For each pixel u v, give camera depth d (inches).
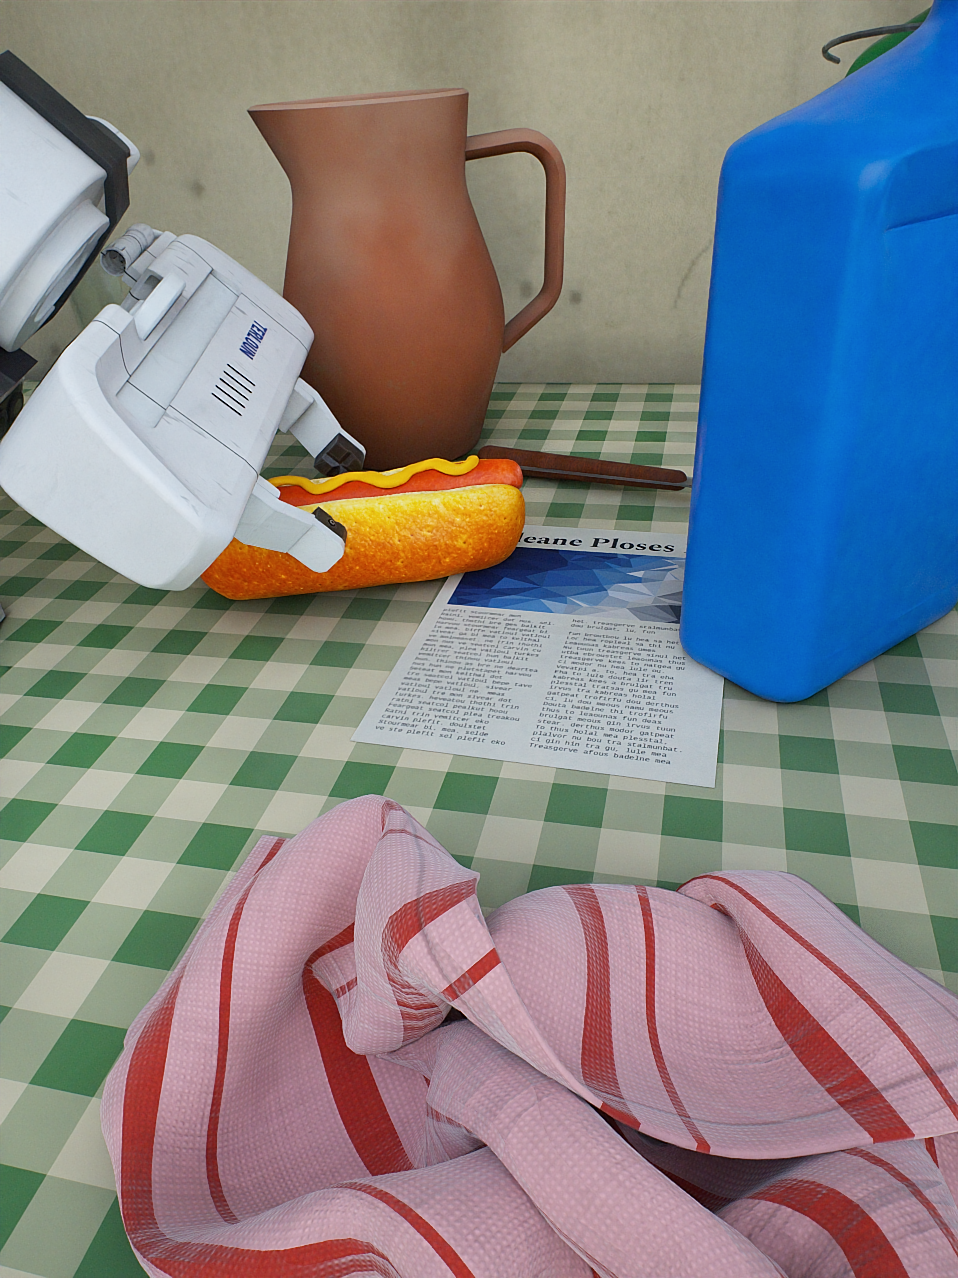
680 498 18.59
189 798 11.90
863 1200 5.67
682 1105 6.76
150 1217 6.67
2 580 17.56
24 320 12.57
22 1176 7.91
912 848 10.34
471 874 6.97
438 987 6.38
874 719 12.30
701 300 25.09
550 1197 5.64
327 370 19.09
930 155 9.17
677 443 21.11
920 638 13.82
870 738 11.98
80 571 17.66
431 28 23.03
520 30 22.62
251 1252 5.90
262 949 8.01
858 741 11.94
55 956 9.88
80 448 10.98
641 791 11.43
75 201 12.25
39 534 19.25
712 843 10.61
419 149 17.27
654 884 10.16
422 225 17.90
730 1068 7.35
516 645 14.40
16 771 12.61
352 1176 7.59
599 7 21.99
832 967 7.50
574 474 19.13
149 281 14.65
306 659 14.49
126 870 10.89
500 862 10.59
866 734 12.05
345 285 18.11
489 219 25.20
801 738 12.07
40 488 11.36
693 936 8.13
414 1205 5.53
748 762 11.74
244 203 26.50
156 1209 6.77
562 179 19.09
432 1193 5.63
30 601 16.76
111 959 9.80
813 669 12.24
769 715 12.52
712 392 11.39
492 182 24.67
